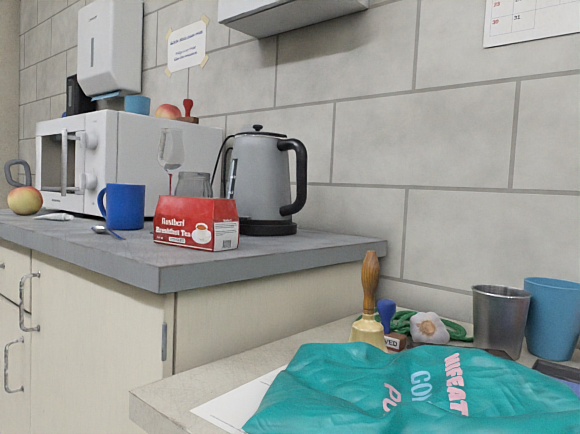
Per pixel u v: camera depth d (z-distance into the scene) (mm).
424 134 913
